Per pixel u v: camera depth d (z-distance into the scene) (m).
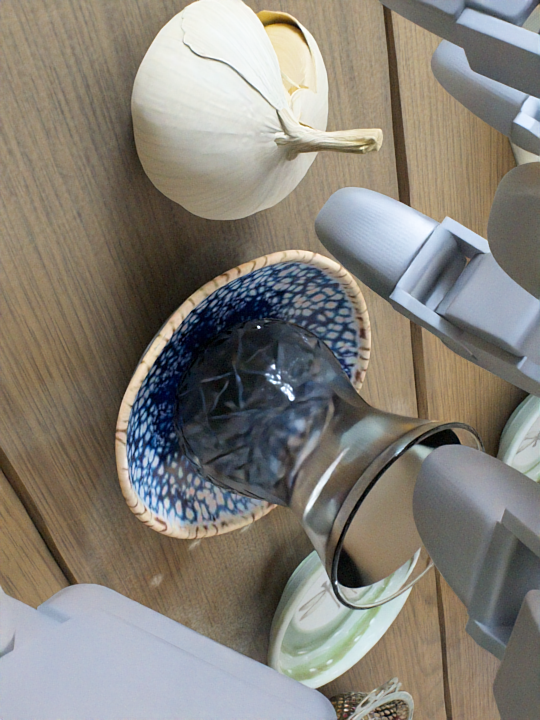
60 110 0.236
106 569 0.331
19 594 0.307
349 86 0.302
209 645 0.067
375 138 0.221
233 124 0.225
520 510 0.151
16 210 0.241
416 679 0.580
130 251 0.273
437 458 0.174
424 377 0.418
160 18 0.243
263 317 0.315
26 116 0.231
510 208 0.150
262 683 0.064
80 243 0.259
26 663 0.058
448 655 0.598
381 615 0.458
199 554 0.364
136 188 0.264
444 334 0.230
